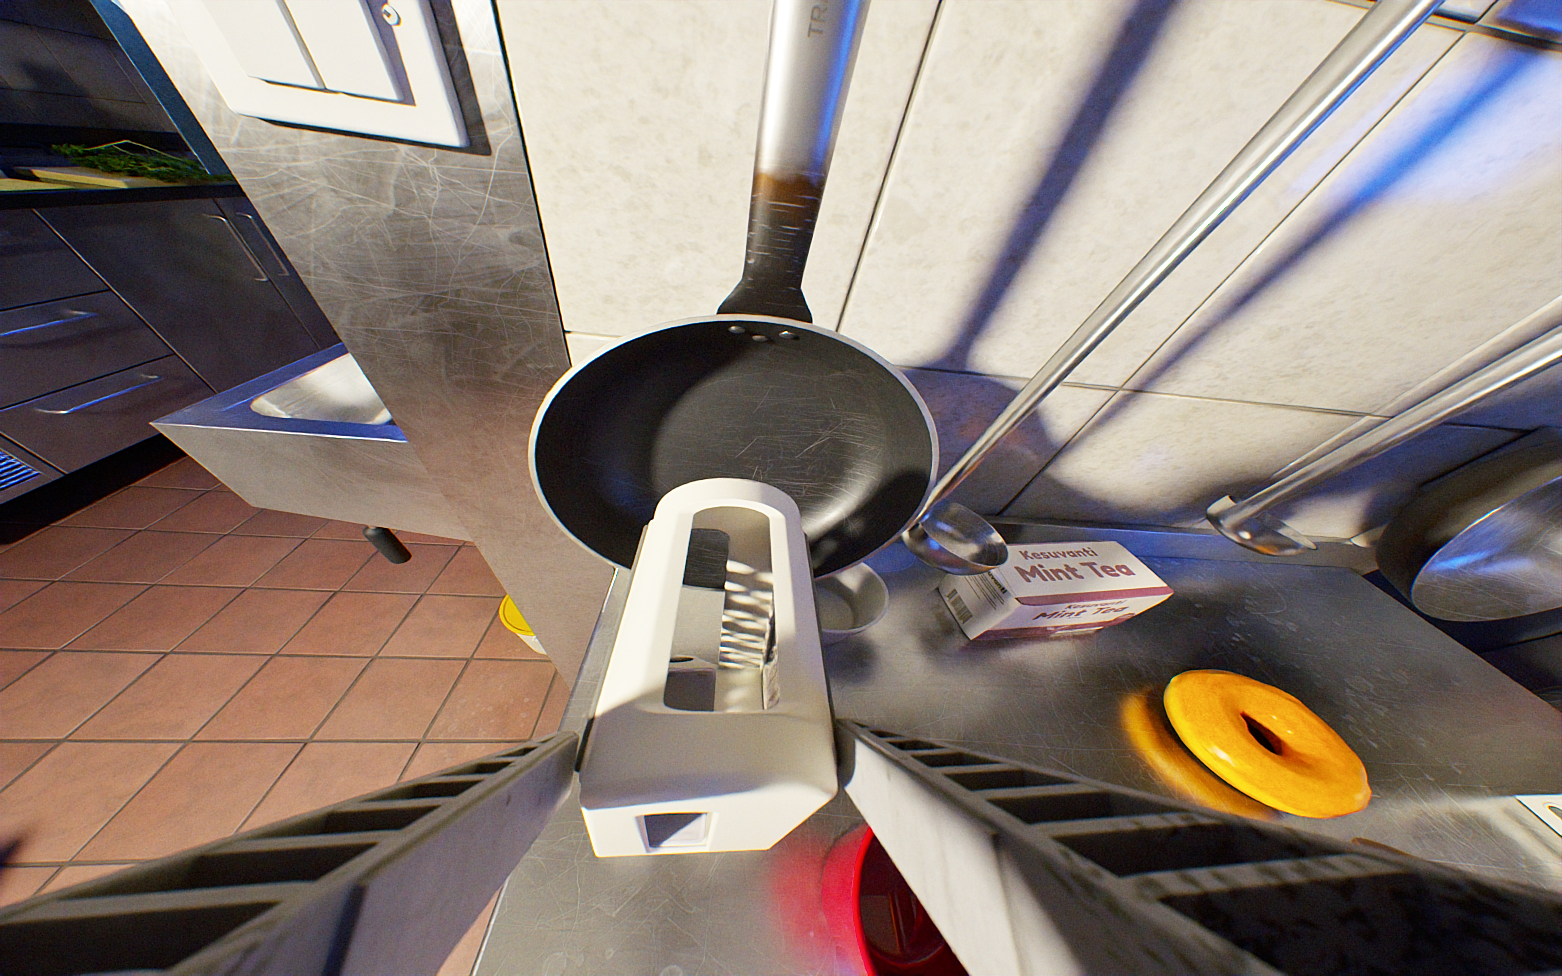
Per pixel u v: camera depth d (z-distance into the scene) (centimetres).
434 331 25.8
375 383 28.6
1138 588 32.2
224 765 83.6
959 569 25.5
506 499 38.2
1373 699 34.8
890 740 7.8
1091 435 33.9
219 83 16.8
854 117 18.8
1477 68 17.9
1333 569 48.6
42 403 113.8
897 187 20.8
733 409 22.1
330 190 20.3
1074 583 31.8
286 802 80.3
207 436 47.9
